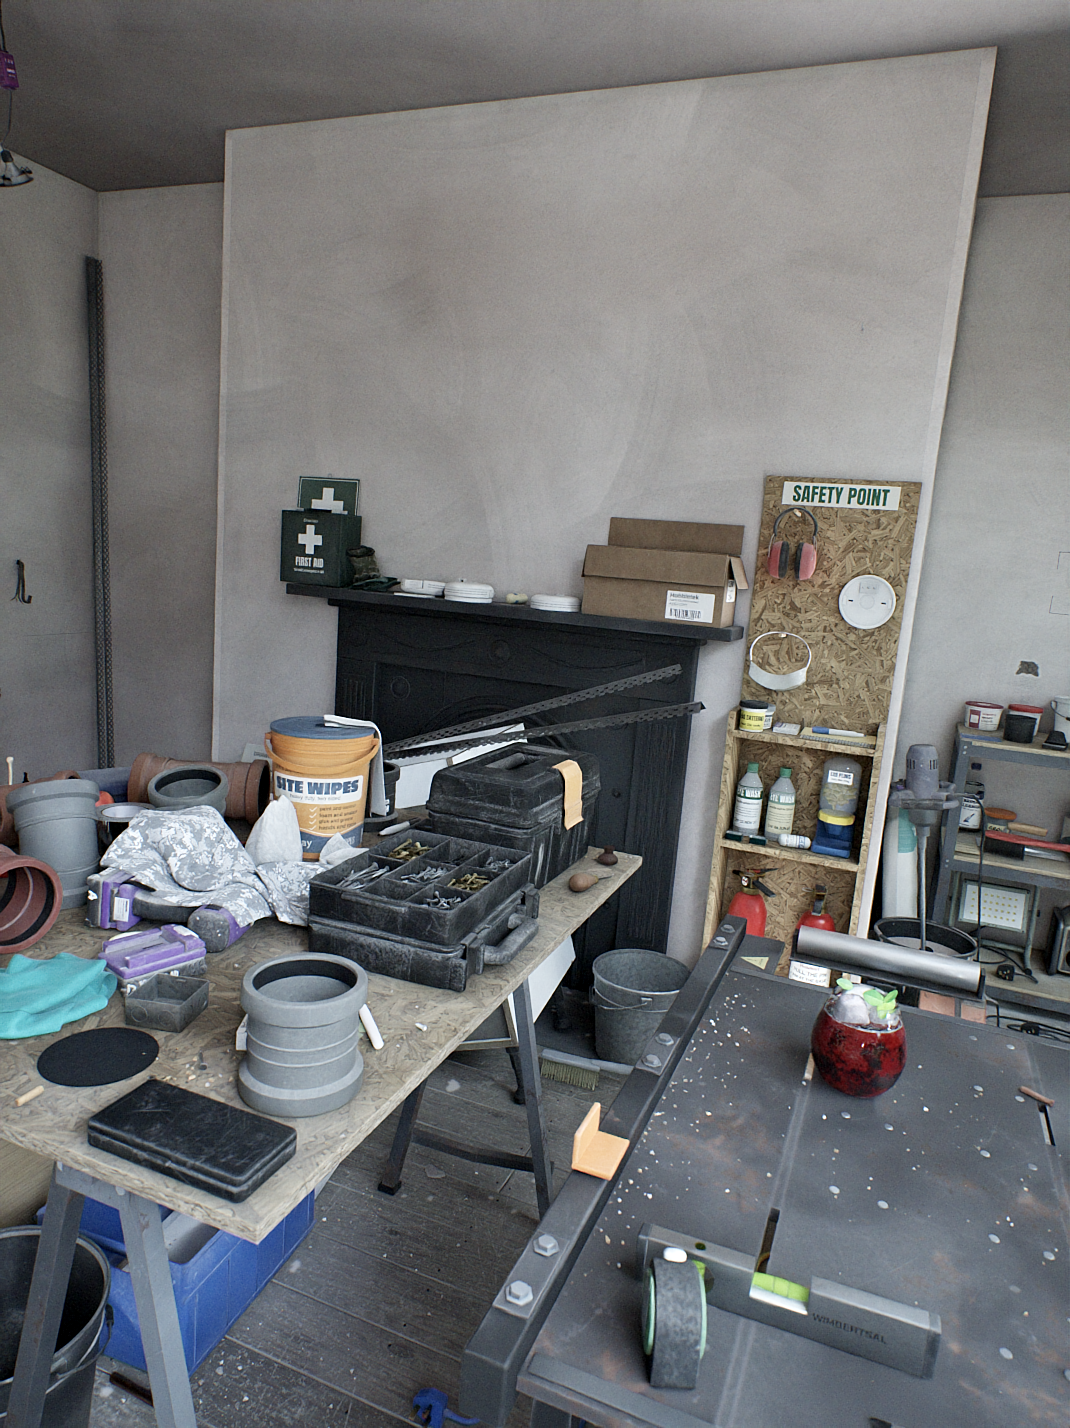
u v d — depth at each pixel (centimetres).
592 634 276.5
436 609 285.1
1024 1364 72.3
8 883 139.9
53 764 400.4
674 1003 122.3
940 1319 76.1
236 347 321.9
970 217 235.2
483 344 288.1
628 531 277.8
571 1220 80.8
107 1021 113.9
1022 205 313.8
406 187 291.1
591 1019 283.3
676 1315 67.3
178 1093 96.1
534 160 274.9
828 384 252.6
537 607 273.2
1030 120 263.2
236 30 249.4
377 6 232.9
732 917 154.0
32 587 379.2
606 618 265.1
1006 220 316.1
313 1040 97.5
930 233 239.1
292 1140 91.0
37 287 363.1
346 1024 100.0
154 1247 97.2
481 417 291.4
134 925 141.5
